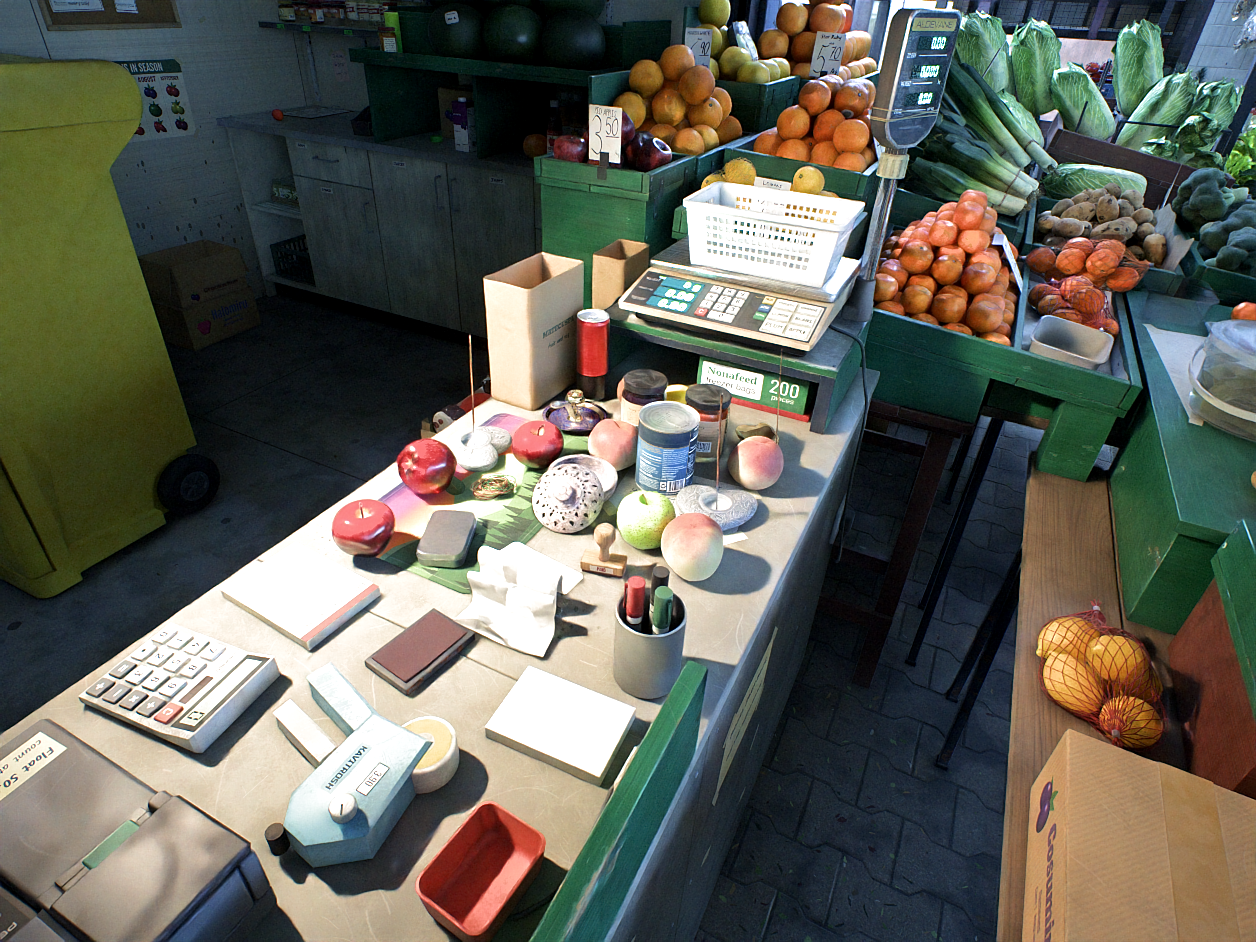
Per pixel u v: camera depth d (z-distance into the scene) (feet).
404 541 3.102
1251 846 2.228
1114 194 6.464
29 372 5.990
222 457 8.676
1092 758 2.467
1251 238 5.590
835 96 5.915
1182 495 3.349
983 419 10.212
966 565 7.551
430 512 3.277
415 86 10.429
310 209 11.366
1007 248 5.267
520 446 3.466
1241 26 25.435
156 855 1.677
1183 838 2.240
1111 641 2.931
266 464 8.589
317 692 2.343
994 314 4.502
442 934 1.841
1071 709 2.980
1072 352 4.808
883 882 4.819
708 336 4.098
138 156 10.470
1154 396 4.197
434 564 2.969
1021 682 3.212
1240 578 2.867
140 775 2.169
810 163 5.617
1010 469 9.148
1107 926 2.018
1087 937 1.992
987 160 6.122
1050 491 4.483
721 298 3.970
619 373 4.541
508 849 2.013
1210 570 3.265
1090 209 6.306
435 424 7.308
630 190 4.991
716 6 6.771
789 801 5.271
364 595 2.769
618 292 4.775
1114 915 2.043
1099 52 25.015
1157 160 7.430
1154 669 3.026
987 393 5.088
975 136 6.191
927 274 4.973
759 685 3.588
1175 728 3.038
